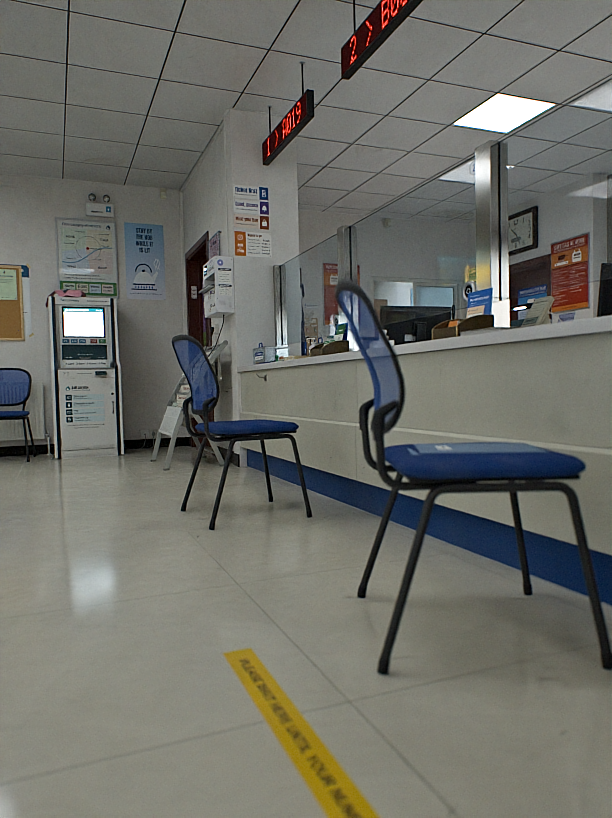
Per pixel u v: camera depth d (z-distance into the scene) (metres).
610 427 1.626
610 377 1.621
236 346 4.816
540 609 1.681
